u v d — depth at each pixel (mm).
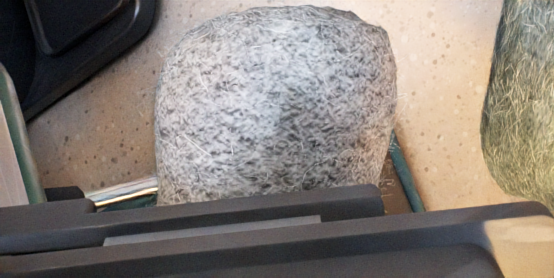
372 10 480
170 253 177
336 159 227
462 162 450
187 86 228
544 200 371
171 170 233
